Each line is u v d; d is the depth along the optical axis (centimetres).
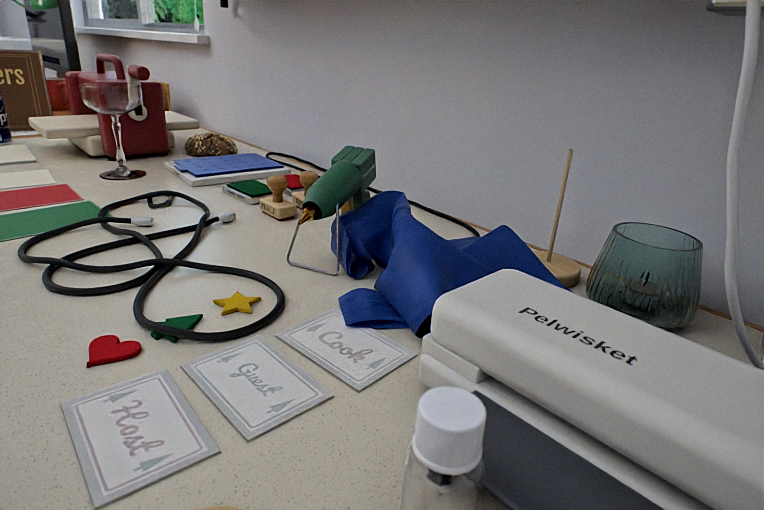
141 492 28.4
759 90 47.7
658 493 26.2
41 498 27.7
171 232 63.9
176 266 55.9
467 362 34.2
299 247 63.0
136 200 75.3
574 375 28.4
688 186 54.0
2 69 118.5
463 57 71.8
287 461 31.1
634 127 56.8
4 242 59.3
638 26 54.2
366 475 30.5
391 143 86.7
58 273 52.8
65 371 37.9
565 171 54.6
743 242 51.4
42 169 89.8
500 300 35.1
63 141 112.2
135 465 29.9
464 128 74.5
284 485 29.4
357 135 93.0
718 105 50.4
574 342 30.5
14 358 39.0
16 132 123.1
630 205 59.0
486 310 33.6
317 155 103.8
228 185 82.3
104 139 96.3
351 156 60.4
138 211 72.0
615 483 26.6
